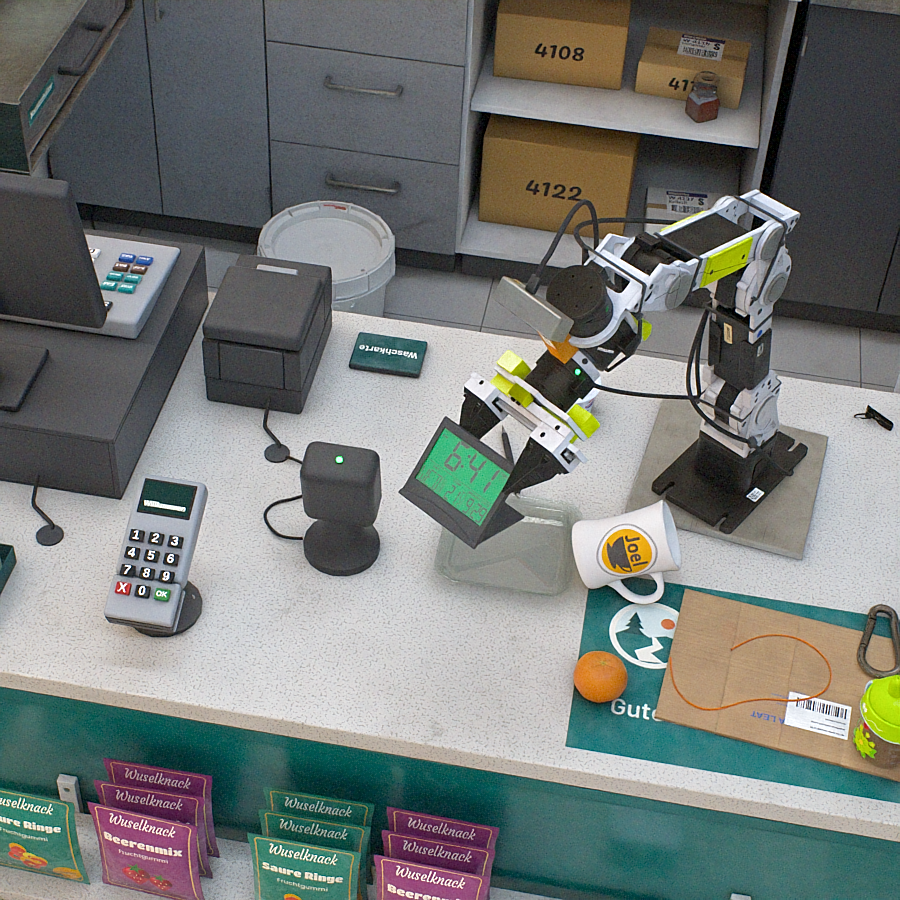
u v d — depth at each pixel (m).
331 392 2.327
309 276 2.332
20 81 3.026
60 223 1.913
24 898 2.015
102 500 2.154
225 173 3.839
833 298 3.794
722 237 1.810
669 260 1.727
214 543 2.107
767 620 2.049
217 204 3.905
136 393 2.151
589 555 2.022
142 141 3.819
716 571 2.111
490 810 1.961
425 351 2.388
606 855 1.982
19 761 2.068
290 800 1.939
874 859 1.893
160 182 3.900
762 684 1.975
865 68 3.391
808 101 3.464
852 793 1.871
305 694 1.939
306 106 3.675
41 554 2.080
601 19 3.628
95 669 1.952
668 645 2.018
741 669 1.990
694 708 1.944
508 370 1.754
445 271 4.010
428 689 1.952
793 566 2.123
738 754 1.904
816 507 2.203
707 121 3.641
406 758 1.920
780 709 1.949
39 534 2.101
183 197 3.909
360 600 2.049
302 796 1.933
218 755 1.982
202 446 2.236
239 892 2.025
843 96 3.442
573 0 3.685
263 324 2.214
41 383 2.150
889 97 3.425
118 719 1.968
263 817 1.921
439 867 1.864
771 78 3.507
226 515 2.144
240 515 2.145
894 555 2.146
